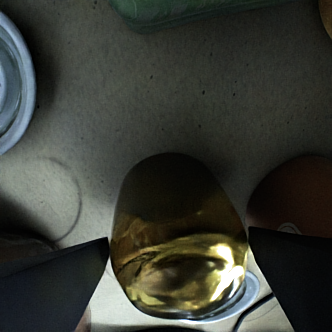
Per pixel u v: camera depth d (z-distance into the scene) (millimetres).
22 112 120
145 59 132
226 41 131
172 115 150
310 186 141
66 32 119
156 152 161
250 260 228
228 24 126
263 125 159
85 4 113
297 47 135
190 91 143
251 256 225
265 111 154
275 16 125
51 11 112
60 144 150
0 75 117
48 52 123
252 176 179
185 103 147
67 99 137
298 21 127
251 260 228
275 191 161
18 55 109
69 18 115
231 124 157
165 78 138
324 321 59
